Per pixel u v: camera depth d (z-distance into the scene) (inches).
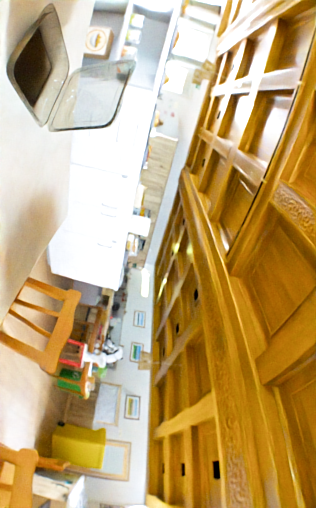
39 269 88.01
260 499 34.13
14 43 9.77
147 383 232.40
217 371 89.23
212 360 96.61
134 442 171.24
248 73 140.45
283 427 50.90
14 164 16.12
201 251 151.93
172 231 316.77
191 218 198.37
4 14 7.32
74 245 87.04
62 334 31.02
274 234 91.11
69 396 191.20
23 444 69.04
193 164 262.66
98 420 180.50
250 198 120.99
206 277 132.25
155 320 301.22
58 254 90.17
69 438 129.80
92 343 144.22
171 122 271.55
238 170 128.00
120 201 75.43
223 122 177.56
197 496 71.66
